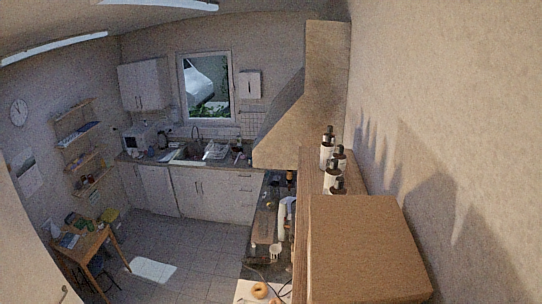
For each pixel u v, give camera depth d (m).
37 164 1.501
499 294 0.131
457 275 0.211
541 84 0.100
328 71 0.970
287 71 2.784
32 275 0.732
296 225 0.550
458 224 0.229
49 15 0.525
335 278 0.276
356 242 0.327
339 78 0.977
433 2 0.272
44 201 1.580
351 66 0.911
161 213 3.195
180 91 3.059
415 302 0.252
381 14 0.519
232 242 2.899
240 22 2.578
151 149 2.894
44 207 1.572
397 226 0.348
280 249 1.643
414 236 0.349
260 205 2.142
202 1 1.258
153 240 2.810
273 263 1.587
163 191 3.000
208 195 2.949
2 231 0.562
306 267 0.445
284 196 2.256
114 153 2.879
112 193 2.826
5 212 0.606
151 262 2.494
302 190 0.669
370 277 0.272
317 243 0.330
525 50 0.114
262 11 2.504
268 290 1.395
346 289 0.260
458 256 0.218
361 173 0.743
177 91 3.016
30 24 0.482
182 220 3.198
